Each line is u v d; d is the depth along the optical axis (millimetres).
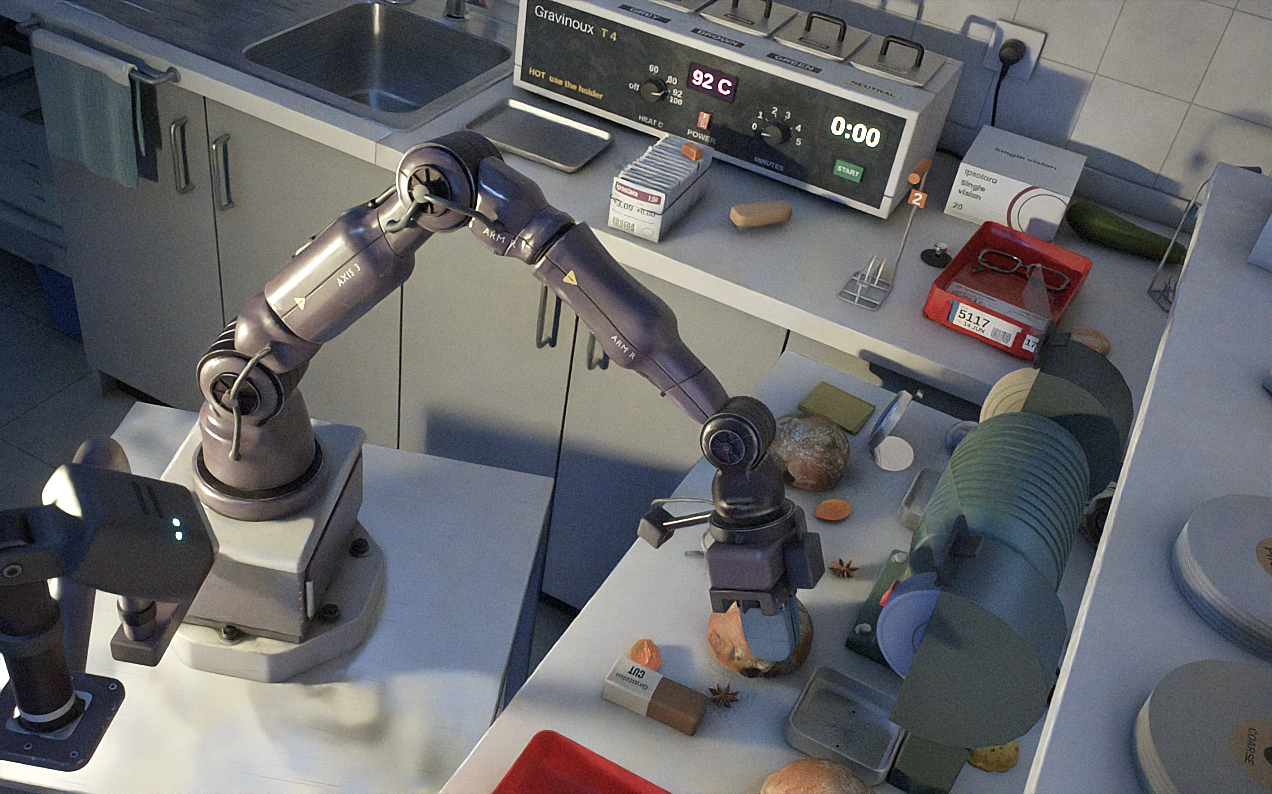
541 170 1839
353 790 1146
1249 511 705
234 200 2083
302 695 1221
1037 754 594
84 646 710
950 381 1583
